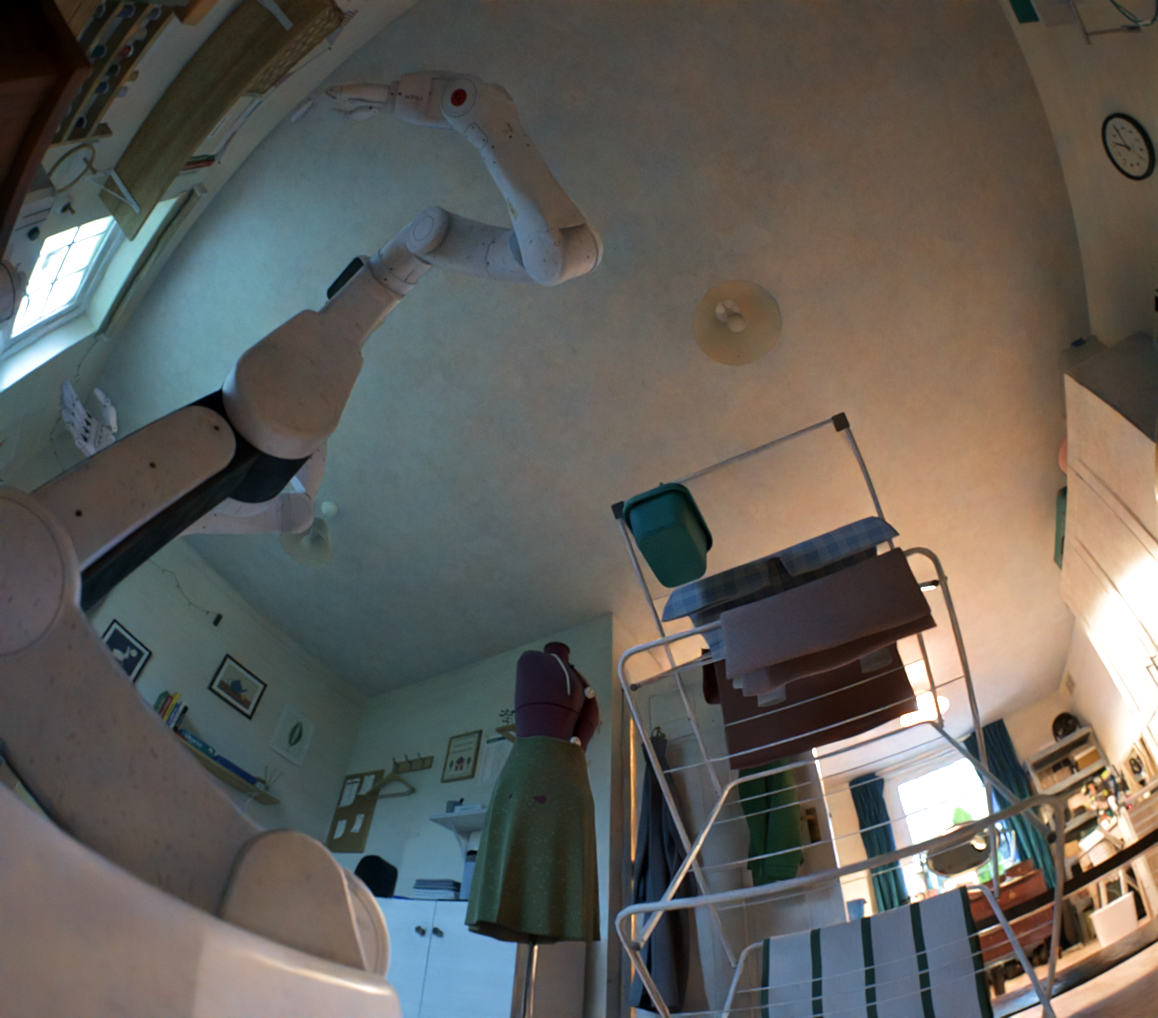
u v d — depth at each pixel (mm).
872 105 1383
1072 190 1367
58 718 217
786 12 1210
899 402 2104
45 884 98
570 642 2929
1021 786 3187
